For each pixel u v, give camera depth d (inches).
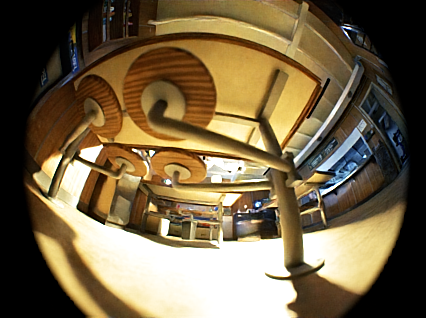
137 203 64.81
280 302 2.87
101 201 25.68
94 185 27.63
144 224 54.04
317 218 96.80
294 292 3.35
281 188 13.84
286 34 34.45
